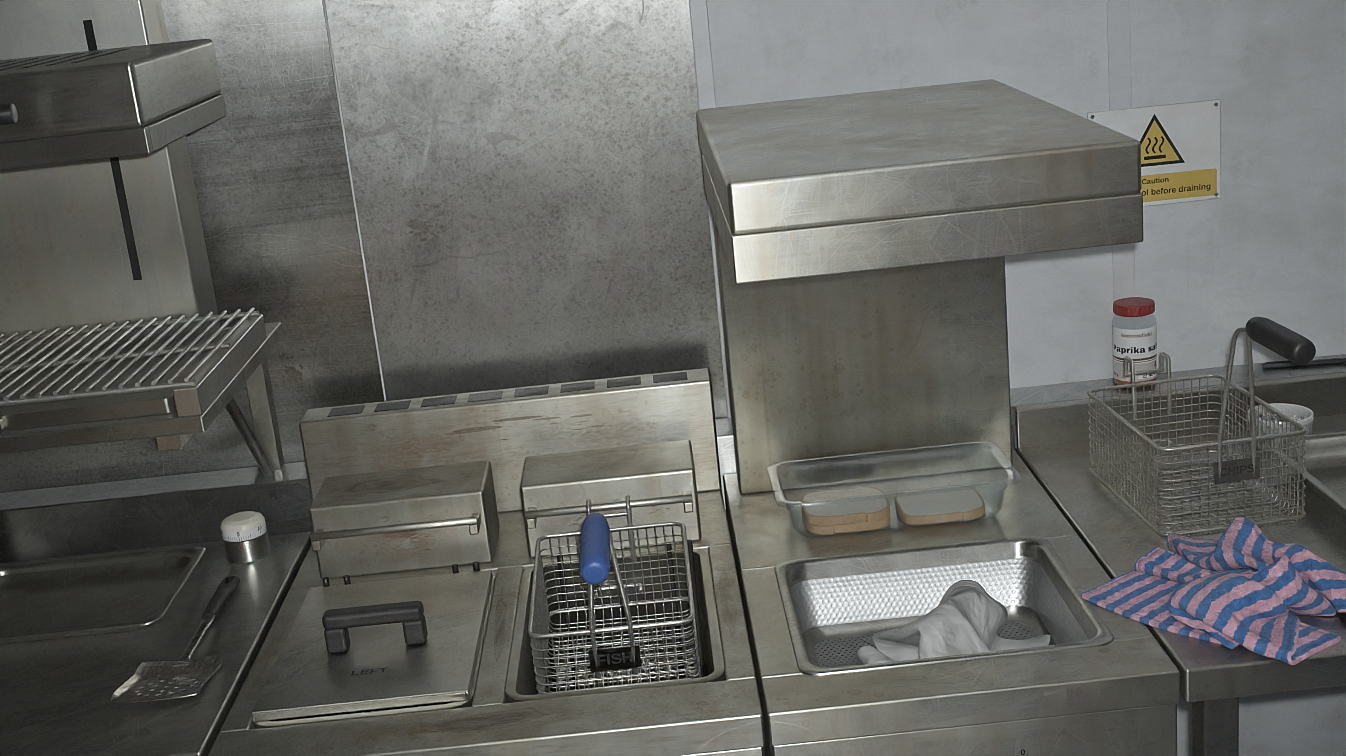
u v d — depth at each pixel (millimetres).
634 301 2428
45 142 1810
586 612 2128
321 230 2384
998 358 2270
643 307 2432
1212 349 2480
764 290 2232
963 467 2315
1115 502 2150
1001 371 2276
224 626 2045
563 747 1687
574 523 2150
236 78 2318
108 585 2220
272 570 2216
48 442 1919
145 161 2196
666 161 2370
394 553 2154
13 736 1804
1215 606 1720
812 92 2351
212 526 2413
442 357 2444
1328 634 1719
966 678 1714
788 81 2346
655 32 2318
